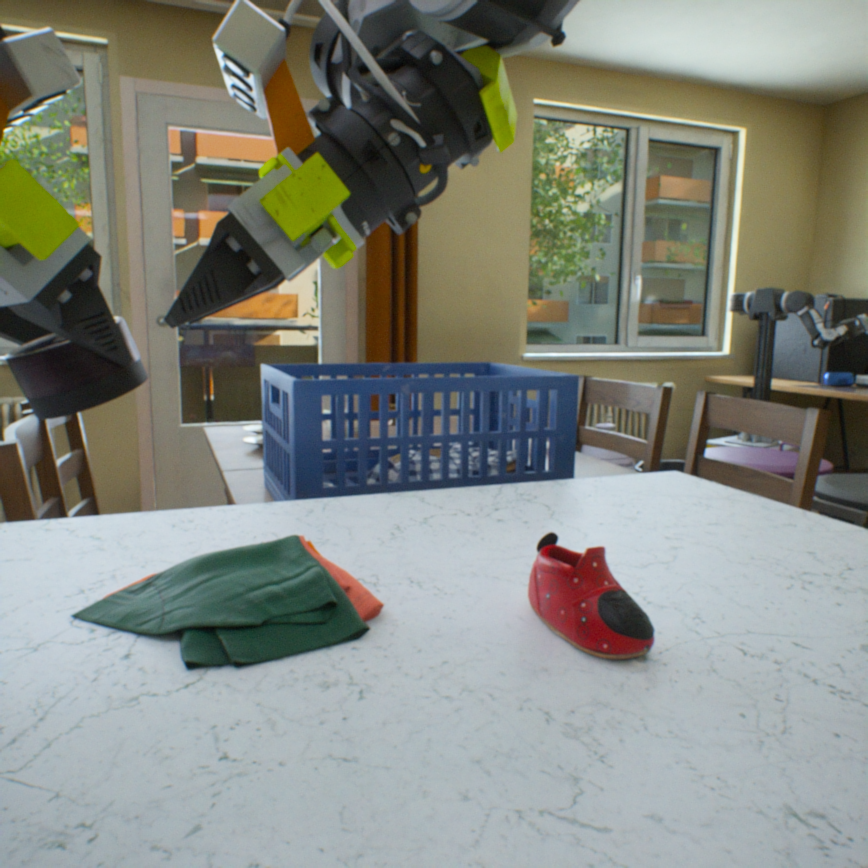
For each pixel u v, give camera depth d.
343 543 0.748
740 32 3.345
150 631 0.523
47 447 1.327
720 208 4.362
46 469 1.331
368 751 0.392
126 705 0.434
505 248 3.810
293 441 1.076
